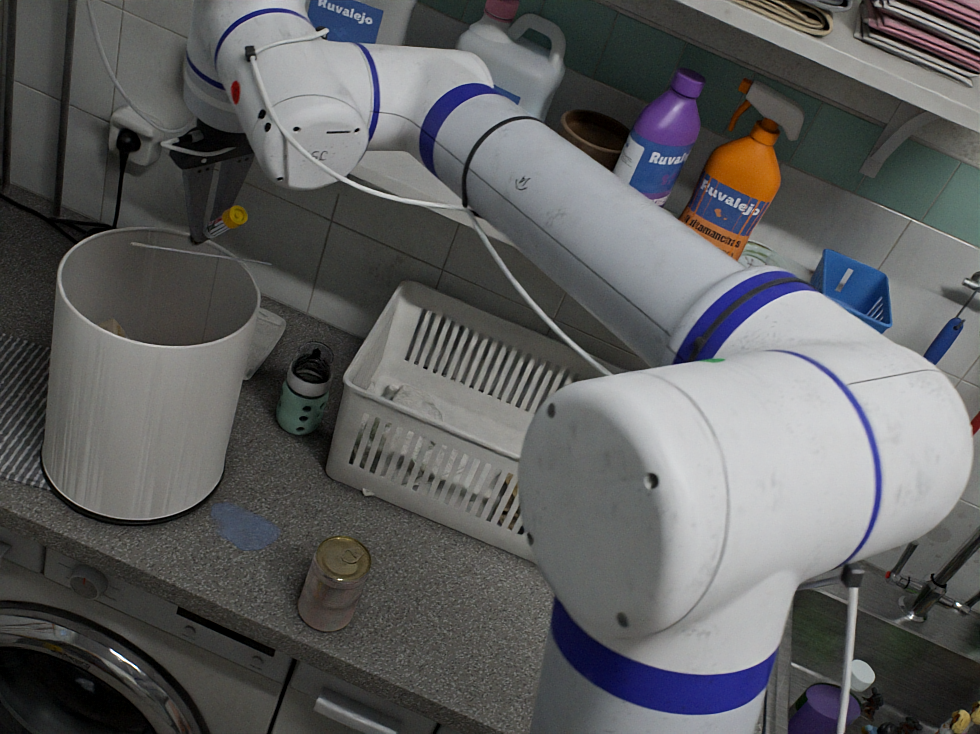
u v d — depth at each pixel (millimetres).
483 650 1416
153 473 1329
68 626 1510
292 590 1389
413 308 1696
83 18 1633
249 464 1532
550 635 600
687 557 477
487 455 1454
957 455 599
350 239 1731
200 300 1437
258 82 884
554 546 549
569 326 1715
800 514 519
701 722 551
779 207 1511
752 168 1315
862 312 1478
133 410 1251
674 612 492
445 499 1604
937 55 1168
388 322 1646
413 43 1517
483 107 906
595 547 520
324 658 1341
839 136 1433
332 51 927
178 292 1435
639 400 500
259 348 1686
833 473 534
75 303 1353
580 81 1484
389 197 886
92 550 1341
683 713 547
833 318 649
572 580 539
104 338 1189
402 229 1695
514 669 1409
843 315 657
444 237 1682
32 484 1377
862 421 557
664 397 508
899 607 1754
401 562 1485
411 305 1694
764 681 571
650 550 487
